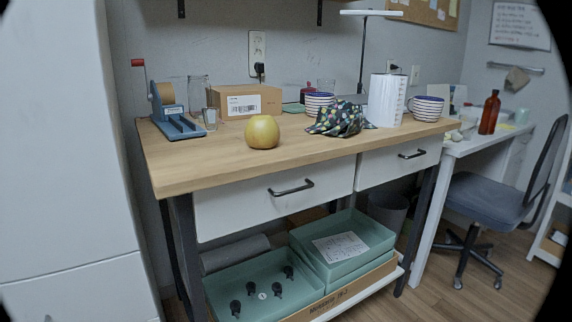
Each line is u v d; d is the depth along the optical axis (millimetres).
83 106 378
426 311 1122
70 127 377
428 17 1496
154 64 888
